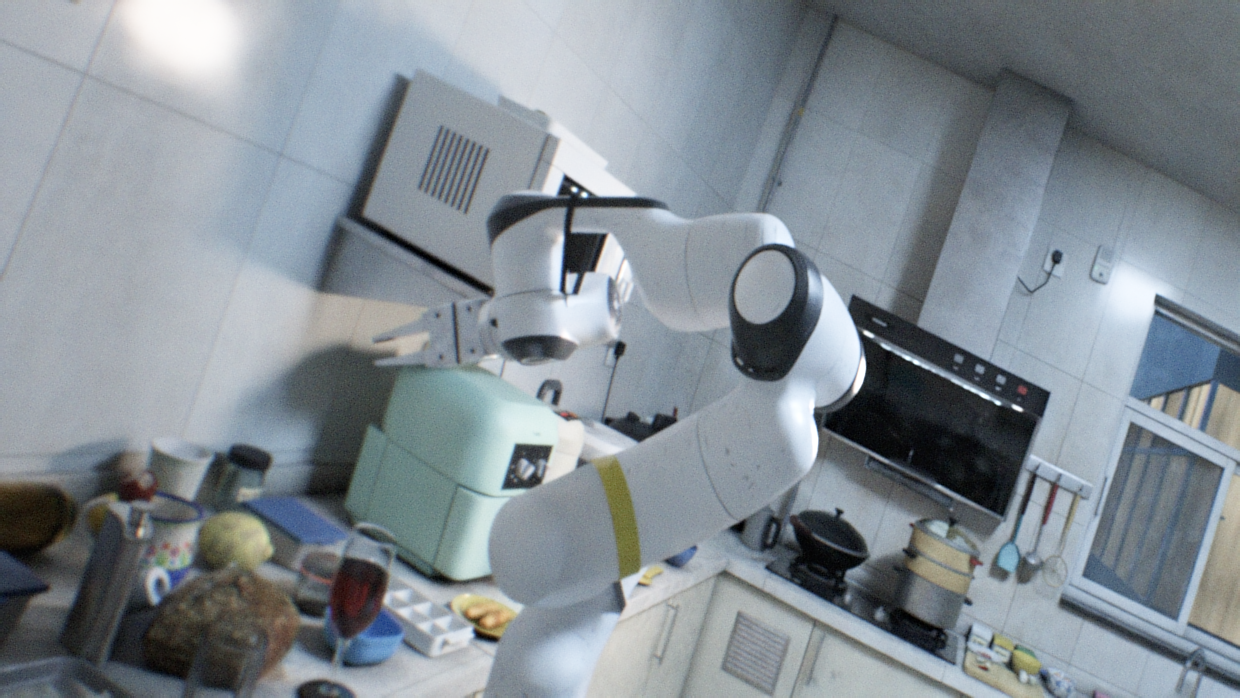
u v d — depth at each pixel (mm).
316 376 1428
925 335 2988
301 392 1402
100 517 999
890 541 3303
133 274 1039
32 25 853
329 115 1285
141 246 1039
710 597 2706
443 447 1444
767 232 918
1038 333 3363
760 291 810
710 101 2835
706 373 3344
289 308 1321
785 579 2781
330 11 1222
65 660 777
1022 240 3113
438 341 1064
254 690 909
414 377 1463
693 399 3337
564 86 1958
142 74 975
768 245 841
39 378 965
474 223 1384
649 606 2033
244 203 1175
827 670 2703
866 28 3401
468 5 1533
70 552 961
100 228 982
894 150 3412
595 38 2021
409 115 1398
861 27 3414
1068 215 3398
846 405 3124
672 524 836
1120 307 3373
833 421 3164
